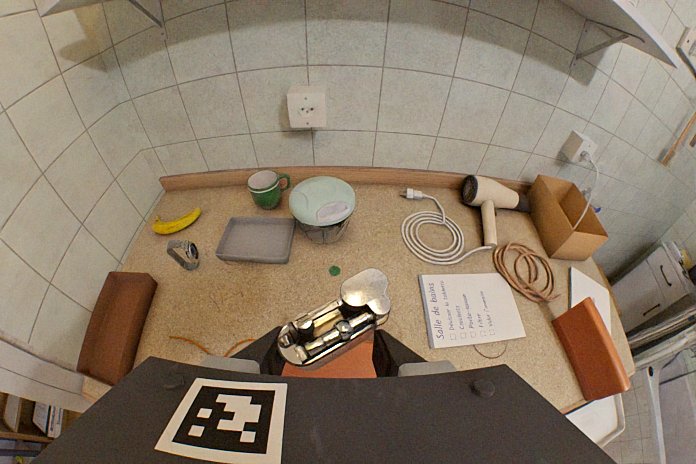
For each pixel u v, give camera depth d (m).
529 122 0.461
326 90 0.430
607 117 0.388
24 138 0.144
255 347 0.093
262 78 0.402
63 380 0.223
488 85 0.405
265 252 0.483
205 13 0.270
